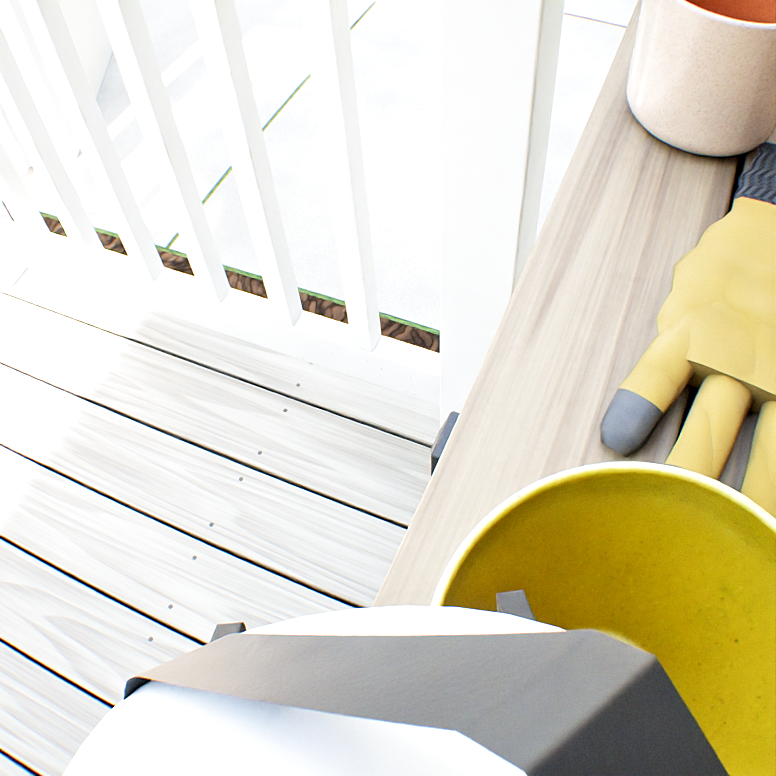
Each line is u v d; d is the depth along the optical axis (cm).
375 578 111.1
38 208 160.2
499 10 57.6
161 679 6.6
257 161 90.9
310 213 153.3
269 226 99.5
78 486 121.6
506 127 67.2
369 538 114.6
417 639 5.3
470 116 67.9
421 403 127.3
